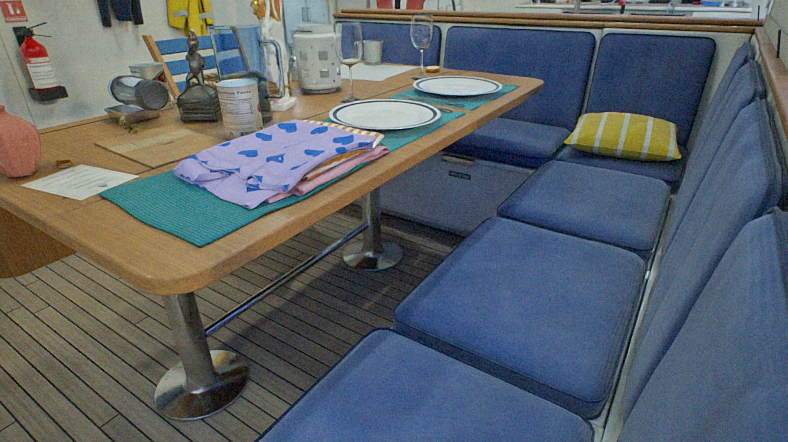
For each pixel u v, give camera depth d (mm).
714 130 1071
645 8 3455
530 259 1020
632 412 576
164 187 738
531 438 630
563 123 2001
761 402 255
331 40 1287
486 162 1798
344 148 778
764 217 439
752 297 341
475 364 811
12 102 2346
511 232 1138
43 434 1179
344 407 673
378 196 1792
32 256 1108
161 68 1160
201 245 577
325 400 687
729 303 377
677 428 361
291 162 763
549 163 1577
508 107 1264
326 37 1272
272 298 1677
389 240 2027
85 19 2522
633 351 872
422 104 1144
